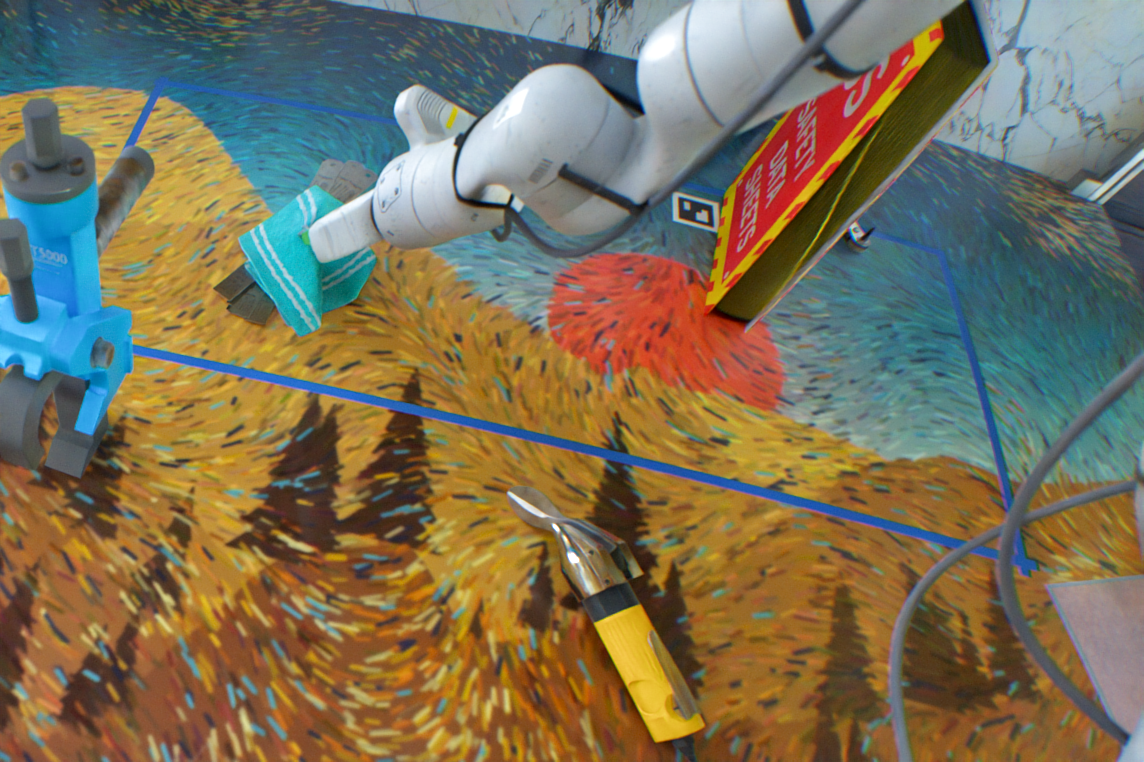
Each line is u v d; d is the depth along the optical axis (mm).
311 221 728
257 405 710
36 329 485
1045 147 847
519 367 726
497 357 731
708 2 294
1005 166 880
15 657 606
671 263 788
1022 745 548
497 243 802
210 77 945
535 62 958
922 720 561
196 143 884
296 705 584
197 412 708
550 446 684
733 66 291
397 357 733
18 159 440
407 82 936
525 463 677
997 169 877
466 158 435
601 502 657
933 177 864
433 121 519
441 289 773
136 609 622
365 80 939
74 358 501
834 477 665
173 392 719
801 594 614
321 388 717
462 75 943
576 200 395
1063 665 576
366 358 733
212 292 775
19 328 486
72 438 677
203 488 671
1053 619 595
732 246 744
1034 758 543
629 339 740
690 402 705
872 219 825
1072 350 736
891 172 565
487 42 979
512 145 384
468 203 452
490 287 773
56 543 650
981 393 708
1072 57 750
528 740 567
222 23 1003
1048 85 787
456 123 522
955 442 681
